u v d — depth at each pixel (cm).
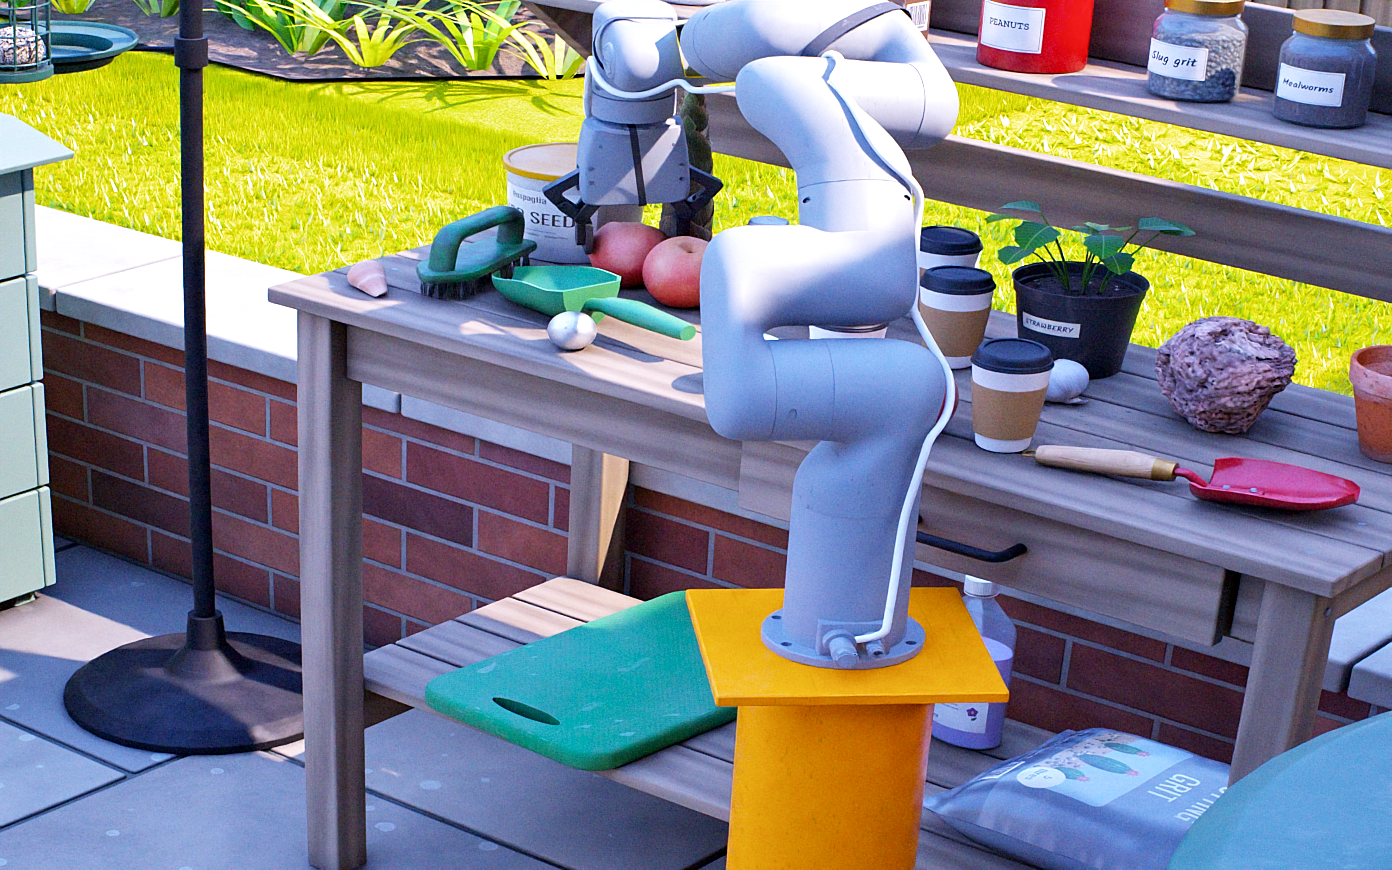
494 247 283.2
